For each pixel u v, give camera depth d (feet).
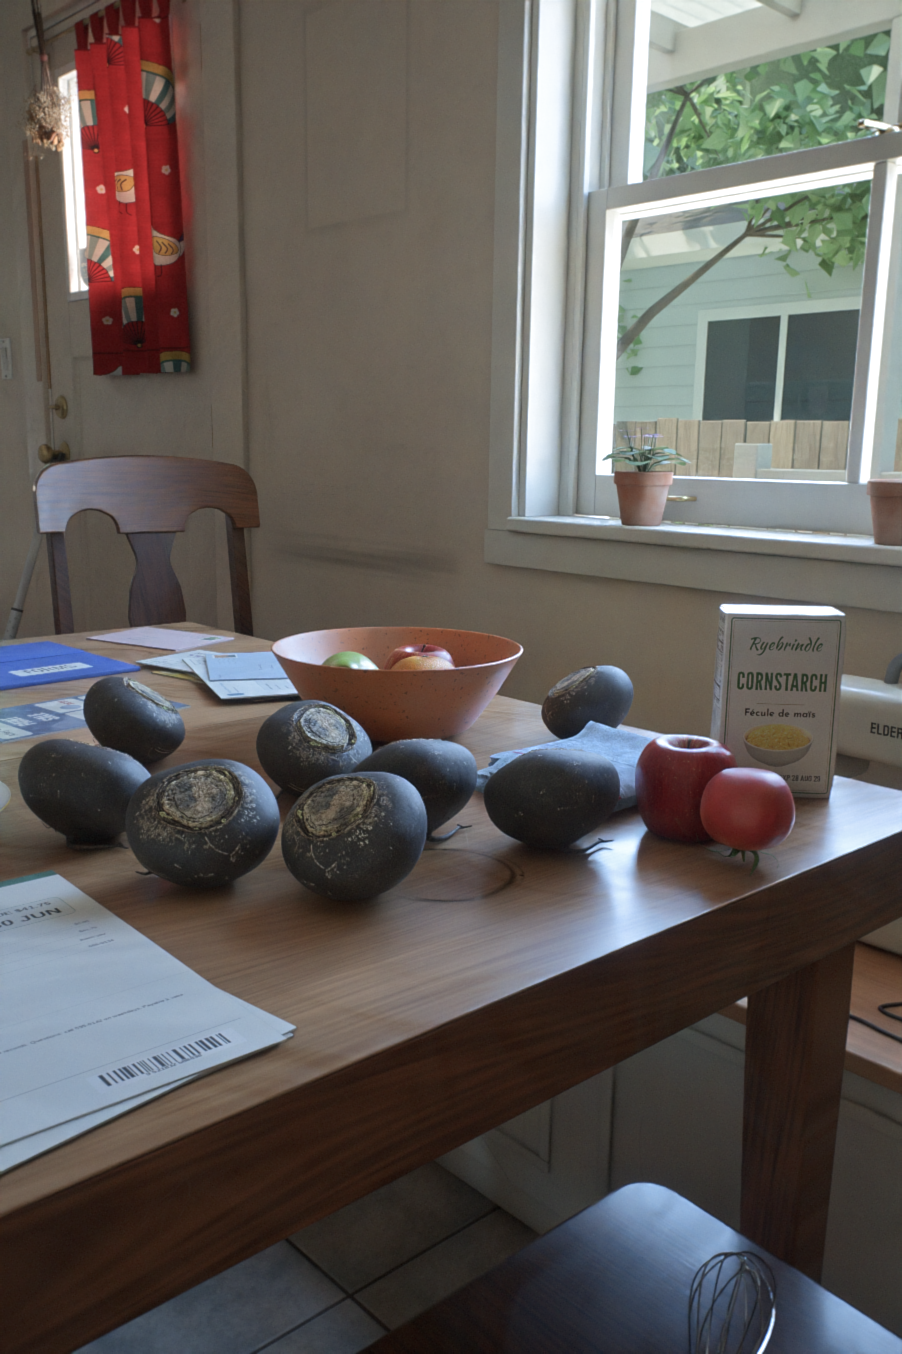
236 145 8.056
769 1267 2.595
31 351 10.838
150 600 7.428
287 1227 1.732
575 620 6.332
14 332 11.182
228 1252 1.665
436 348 6.888
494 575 6.754
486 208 6.459
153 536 7.421
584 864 2.604
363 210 7.225
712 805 2.556
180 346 8.863
